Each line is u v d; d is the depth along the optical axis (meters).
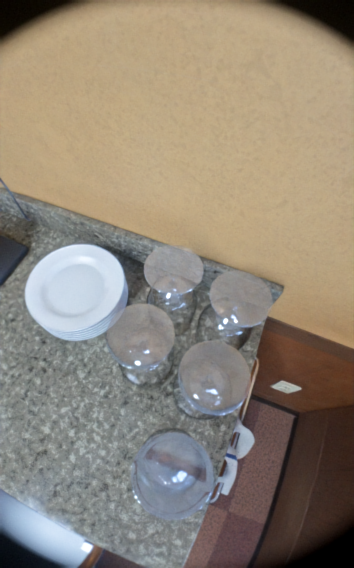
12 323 0.459
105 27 0.213
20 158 0.428
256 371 0.543
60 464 0.356
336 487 0.668
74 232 0.535
